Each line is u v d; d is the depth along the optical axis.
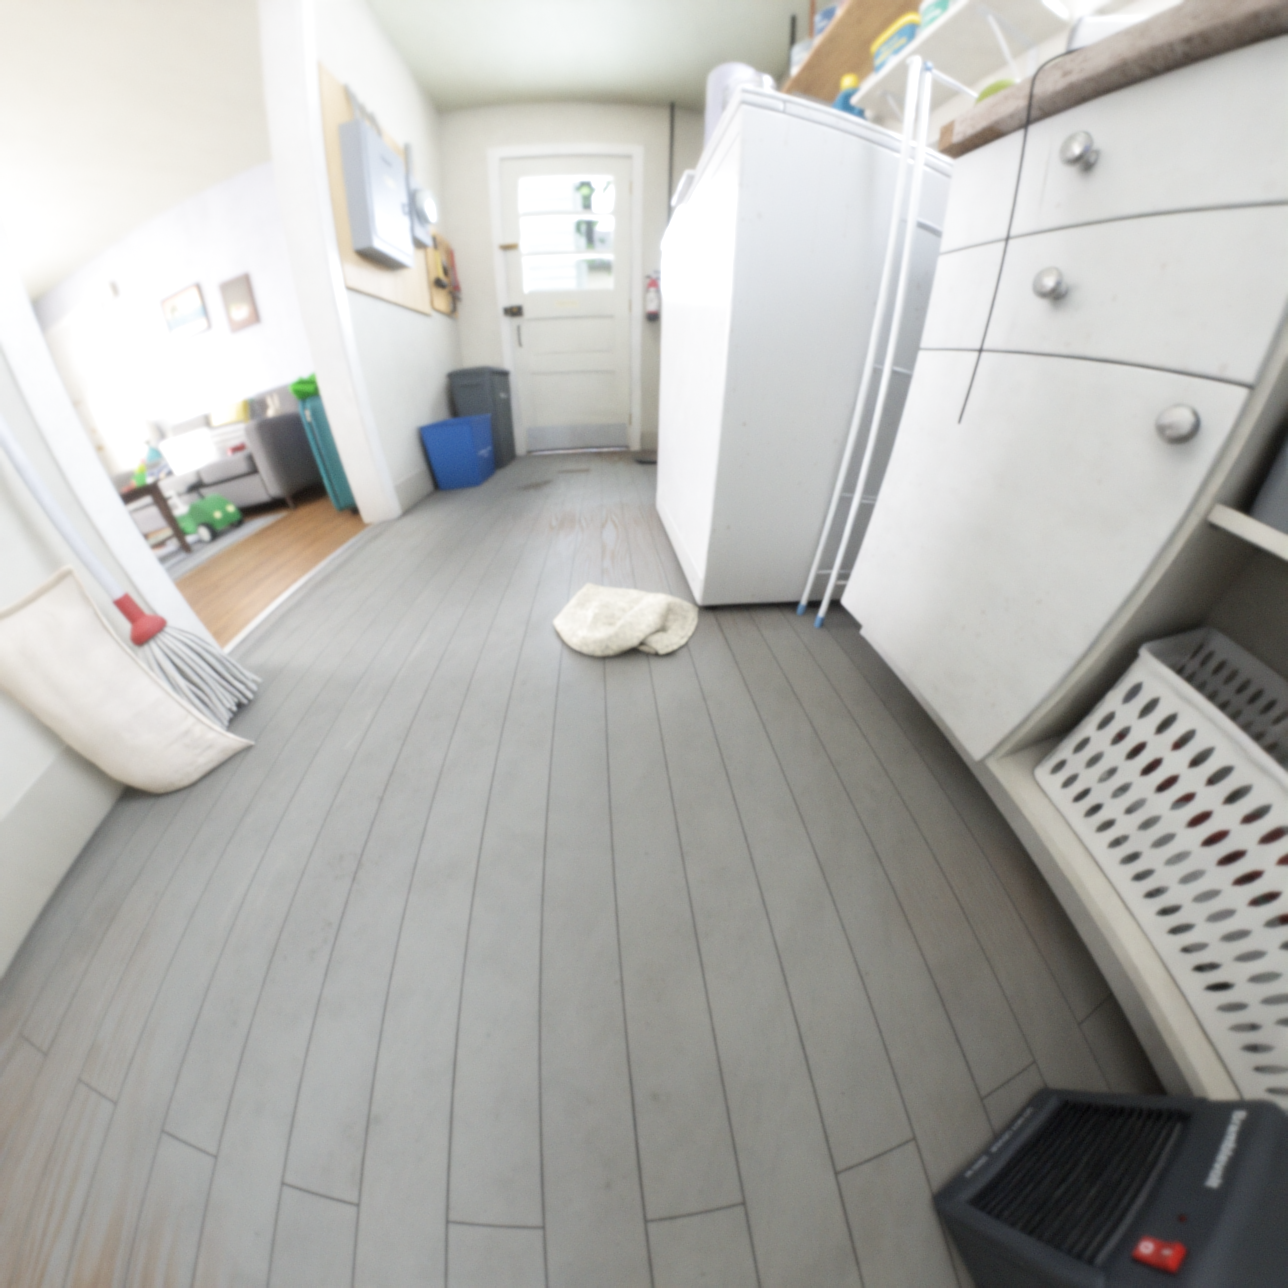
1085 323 0.169
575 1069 0.206
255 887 0.279
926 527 0.437
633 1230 0.102
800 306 0.414
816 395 0.505
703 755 0.497
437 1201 0.101
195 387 1.524
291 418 1.522
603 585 0.878
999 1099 0.136
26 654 0.151
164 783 0.317
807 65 0.489
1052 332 0.203
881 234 0.337
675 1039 0.230
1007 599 0.322
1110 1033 0.138
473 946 0.286
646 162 1.323
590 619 0.655
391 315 1.140
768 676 0.628
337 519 1.429
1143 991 0.119
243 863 0.296
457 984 0.254
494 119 1.039
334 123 0.466
